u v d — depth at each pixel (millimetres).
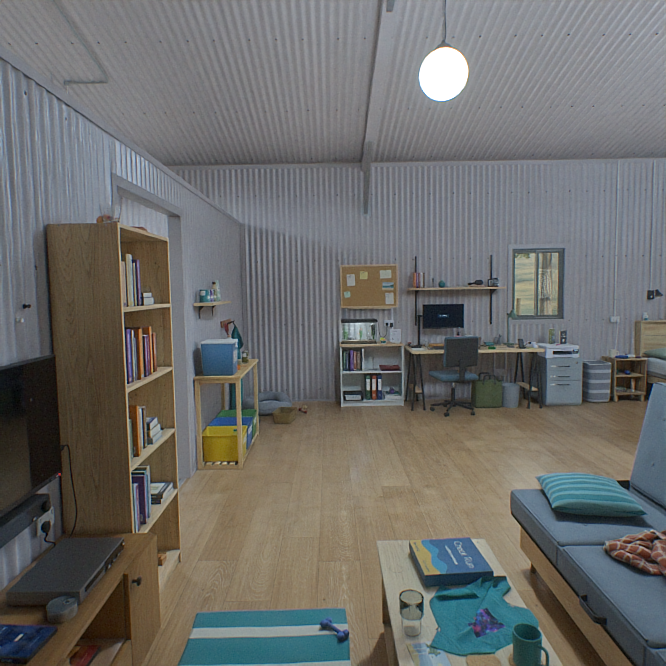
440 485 3911
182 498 3748
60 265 2096
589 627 2027
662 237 6764
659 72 4932
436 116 5643
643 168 6690
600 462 4356
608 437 5059
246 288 6790
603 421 5649
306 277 6797
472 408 5998
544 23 4276
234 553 2954
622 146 6361
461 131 5933
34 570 1788
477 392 6314
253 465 4425
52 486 2124
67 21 4117
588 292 6814
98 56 4565
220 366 4288
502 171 6694
